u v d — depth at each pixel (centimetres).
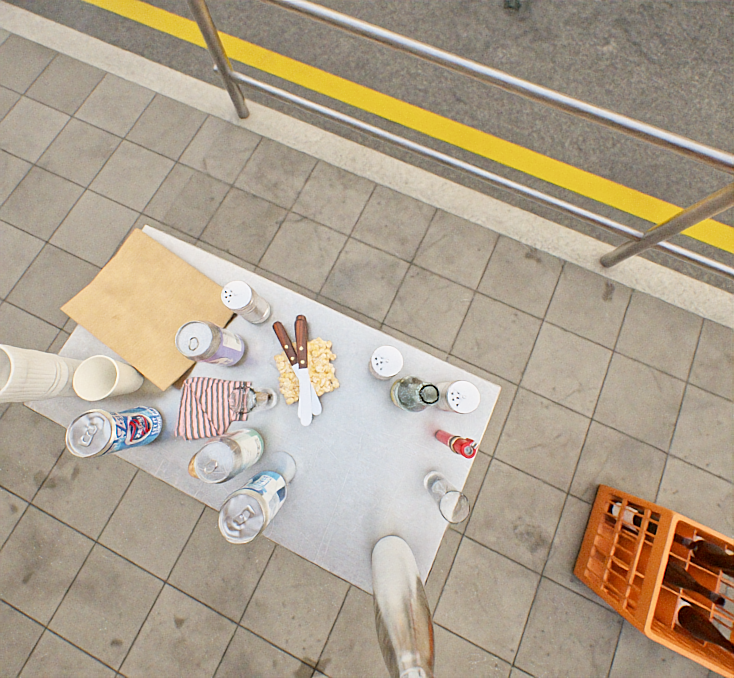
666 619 89.4
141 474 109.6
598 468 109.2
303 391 50.9
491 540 104.8
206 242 127.5
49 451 111.3
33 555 104.6
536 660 97.9
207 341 44.0
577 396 114.2
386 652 30.2
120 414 45.6
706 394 114.1
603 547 102.4
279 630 99.9
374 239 127.4
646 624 76.7
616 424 112.2
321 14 85.4
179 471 51.6
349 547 49.2
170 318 56.2
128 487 108.8
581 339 118.5
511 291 122.5
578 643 98.7
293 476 51.3
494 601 101.2
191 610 101.1
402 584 36.4
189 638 99.6
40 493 108.5
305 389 51.0
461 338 118.8
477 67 81.0
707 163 77.3
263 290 57.9
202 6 99.8
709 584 91.2
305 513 50.2
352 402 53.7
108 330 54.9
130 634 99.9
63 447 111.6
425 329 119.6
